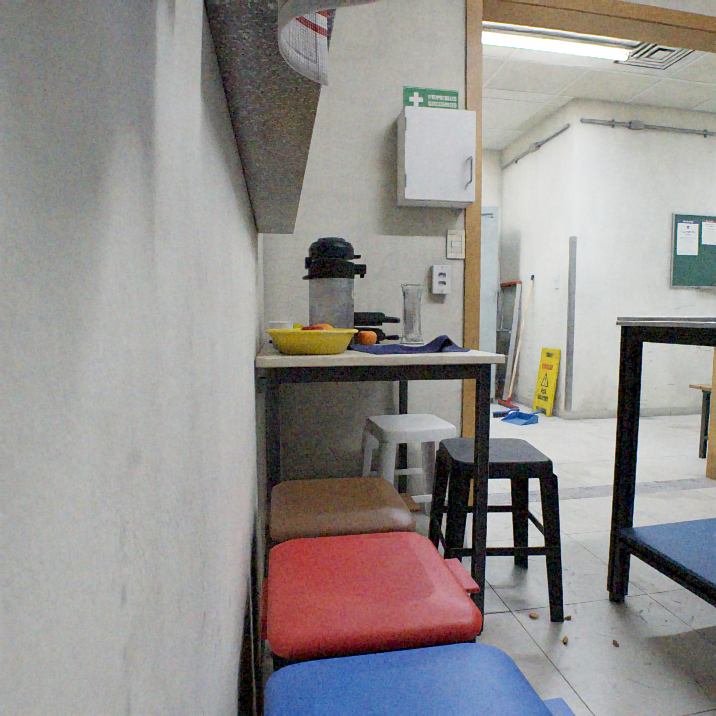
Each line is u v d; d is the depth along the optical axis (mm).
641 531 1415
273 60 452
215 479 418
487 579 1614
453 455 1439
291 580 673
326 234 2048
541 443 3382
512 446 1536
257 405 1276
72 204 130
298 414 2091
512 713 434
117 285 167
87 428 139
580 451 3169
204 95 373
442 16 2048
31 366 107
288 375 1185
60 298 122
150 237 212
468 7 2050
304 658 559
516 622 1378
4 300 96
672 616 1383
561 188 4170
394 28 2021
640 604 1450
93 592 139
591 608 1437
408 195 1958
